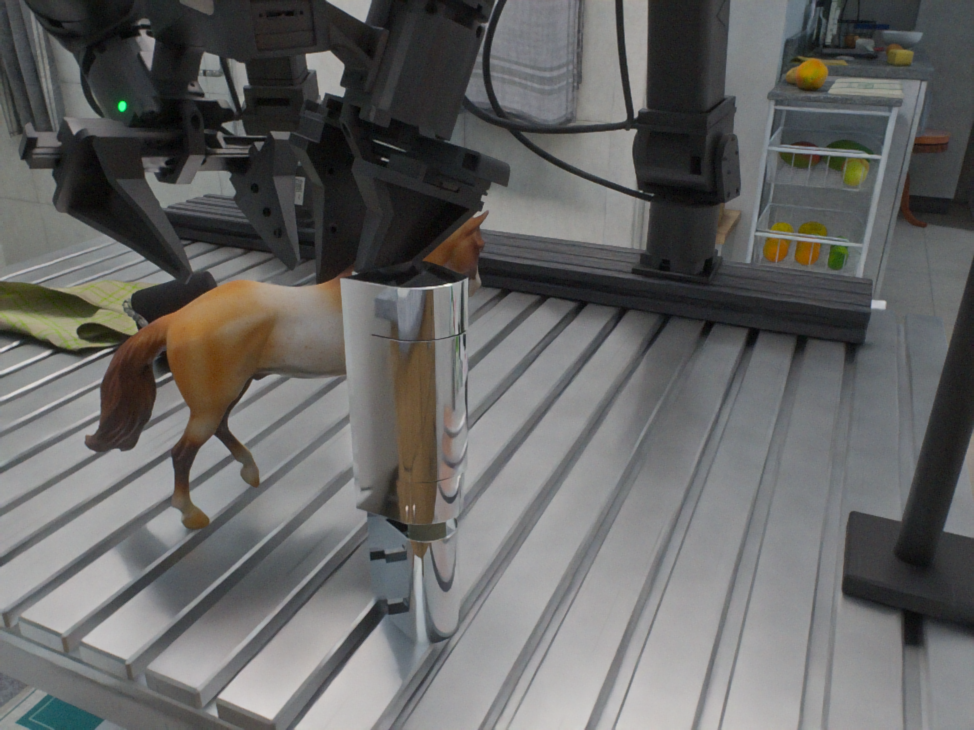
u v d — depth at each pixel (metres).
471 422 0.565
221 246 0.917
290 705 0.335
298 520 0.457
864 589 0.390
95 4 0.446
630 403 0.575
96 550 0.426
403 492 0.330
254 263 0.857
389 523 0.351
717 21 0.618
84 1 0.441
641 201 1.460
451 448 0.325
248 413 0.557
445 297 0.297
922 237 4.044
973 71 4.098
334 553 0.423
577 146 1.450
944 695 0.340
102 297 0.716
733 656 0.375
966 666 0.355
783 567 0.414
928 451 0.376
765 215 2.596
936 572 0.393
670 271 0.727
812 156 2.437
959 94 4.159
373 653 0.358
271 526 0.442
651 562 0.417
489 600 0.390
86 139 0.410
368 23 0.390
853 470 0.498
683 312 0.722
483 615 0.381
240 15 0.332
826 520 0.471
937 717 0.330
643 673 0.349
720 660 0.373
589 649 0.362
